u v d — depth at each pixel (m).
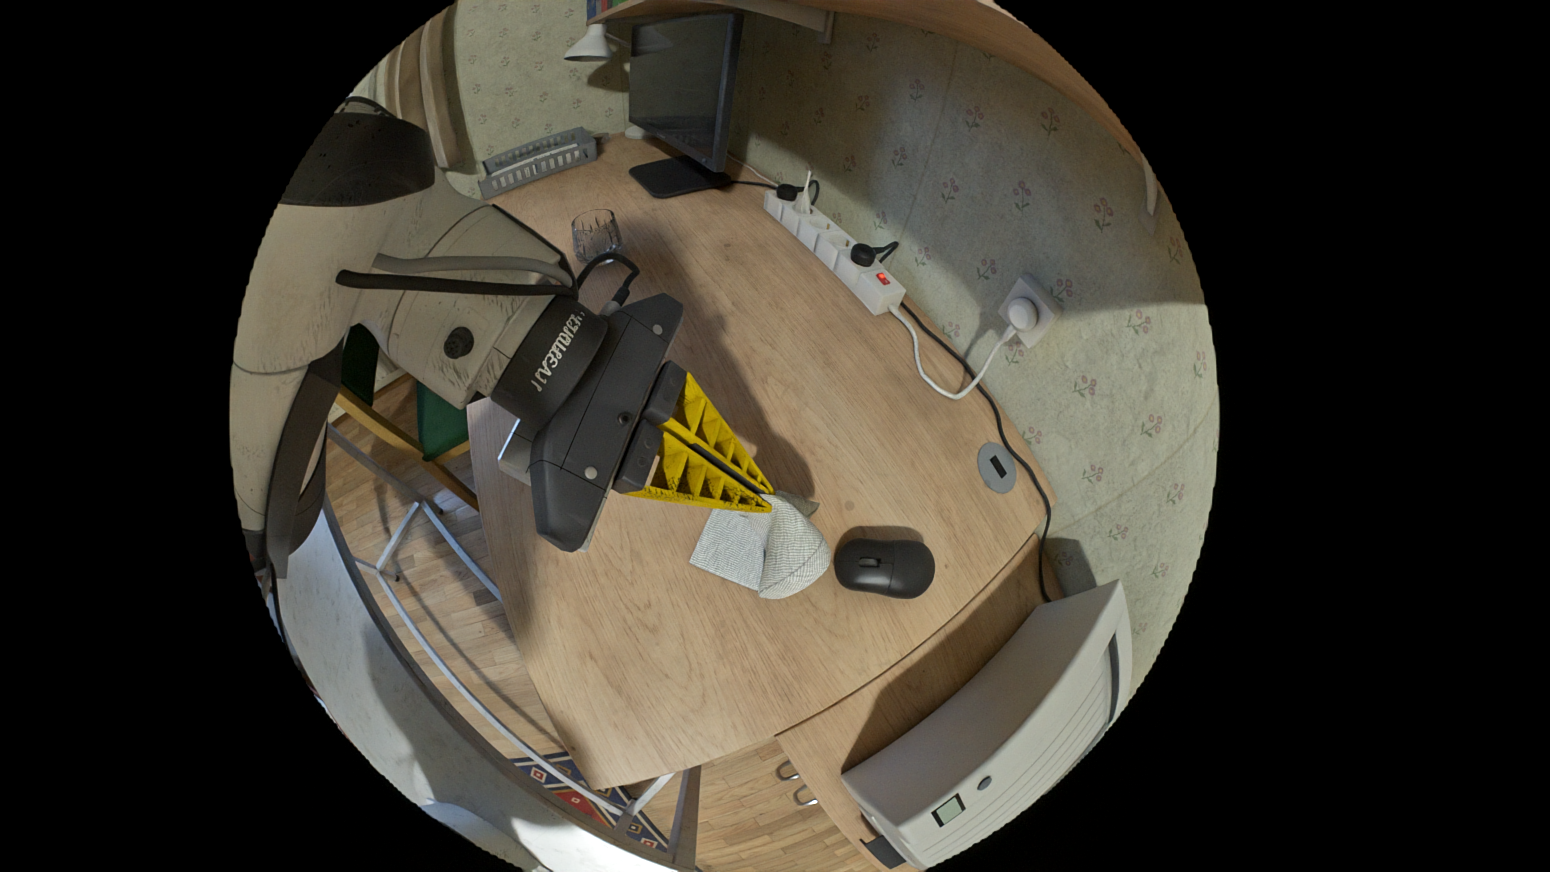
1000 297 0.406
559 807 0.189
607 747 0.250
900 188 0.481
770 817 0.614
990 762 0.147
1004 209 0.333
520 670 0.833
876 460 0.420
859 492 0.400
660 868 0.139
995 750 0.157
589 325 0.160
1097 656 0.175
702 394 0.220
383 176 0.052
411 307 0.104
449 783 0.153
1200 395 0.107
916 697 0.337
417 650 0.785
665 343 0.203
